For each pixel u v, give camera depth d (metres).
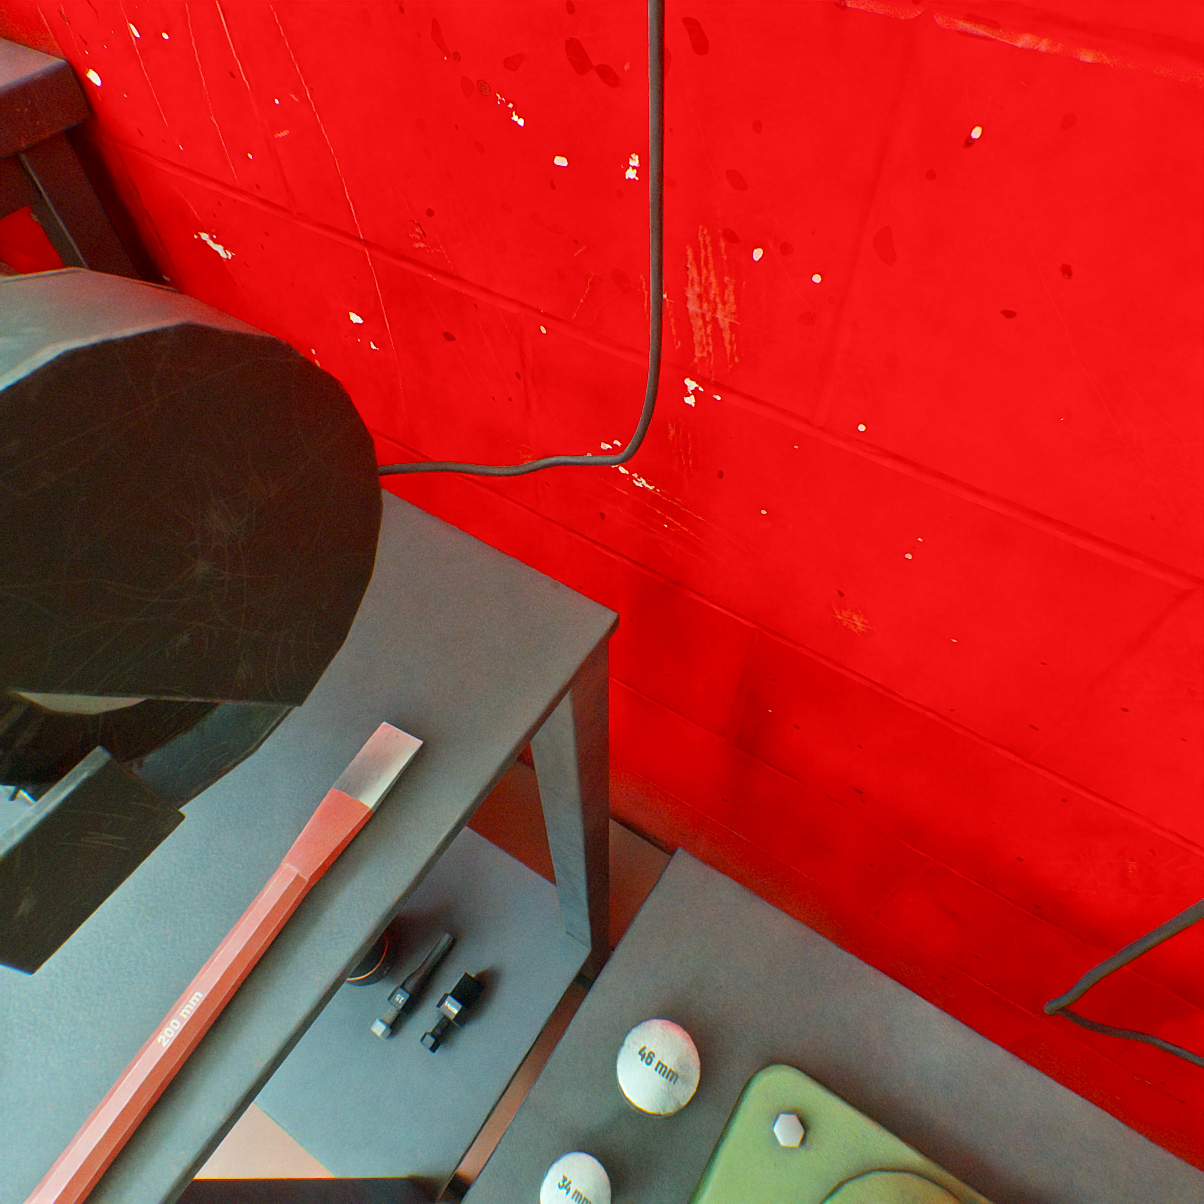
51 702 0.236
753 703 0.700
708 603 0.631
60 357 0.181
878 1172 0.401
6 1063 0.294
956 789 0.621
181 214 0.658
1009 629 0.475
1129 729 0.478
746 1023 0.480
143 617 0.233
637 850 1.123
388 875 0.332
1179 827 0.513
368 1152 0.775
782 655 0.625
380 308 0.598
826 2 0.304
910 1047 0.472
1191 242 0.294
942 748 0.594
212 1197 0.369
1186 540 0.375
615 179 0.409
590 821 0.582
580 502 0.631
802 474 0.480
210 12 0.483
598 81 0.377
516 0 0.371
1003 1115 0.453
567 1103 0.457
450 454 0.689
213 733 0.310
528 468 0.469
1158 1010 0.684
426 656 0.391
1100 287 0.321
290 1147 0.929
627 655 0.768
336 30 0.440
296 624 0.294
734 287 0.415
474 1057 0.820
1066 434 0.371
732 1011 0.483
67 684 0.222
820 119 0.334
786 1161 0.412
